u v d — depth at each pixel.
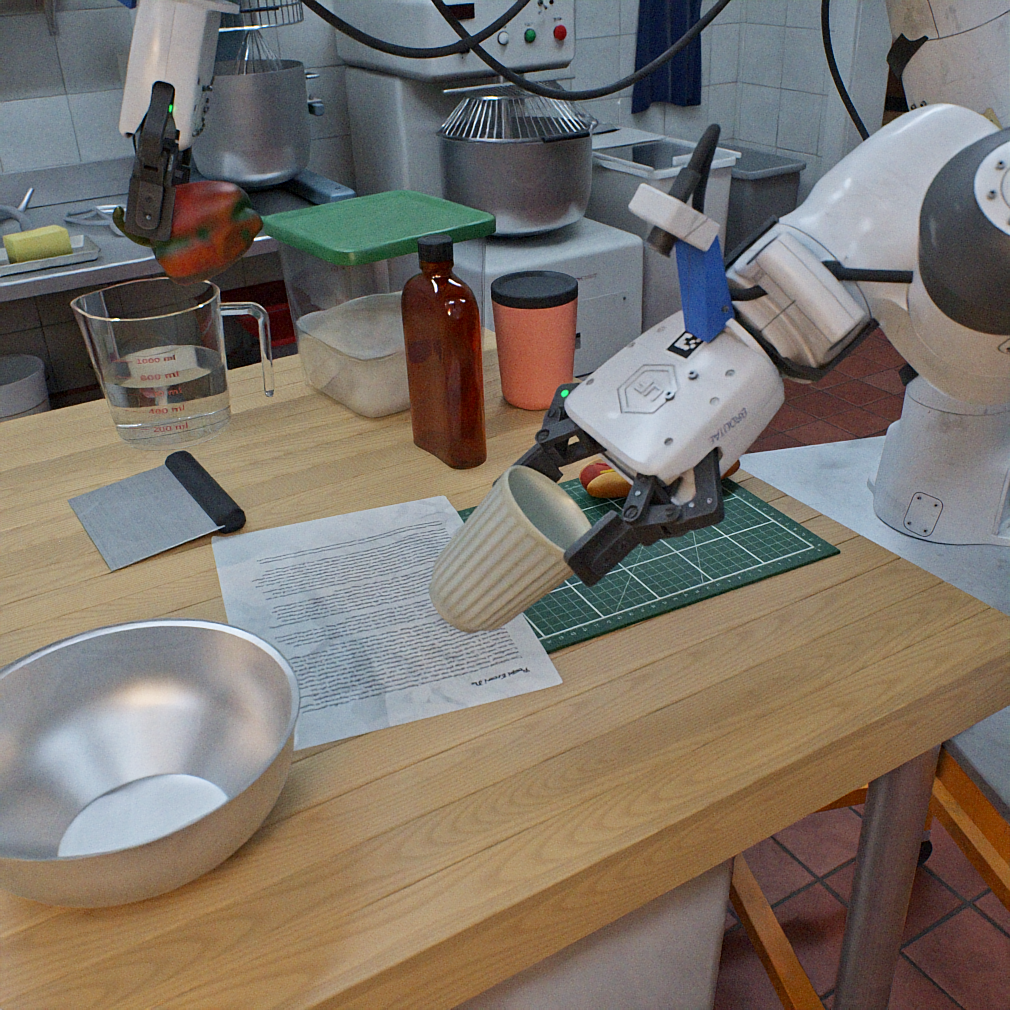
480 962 0.593
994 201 0.521
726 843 0.674
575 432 0.677
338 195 2.763
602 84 3.764
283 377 1.268
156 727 0.692
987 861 1.487
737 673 0.756
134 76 0.746
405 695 0.746
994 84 0.913
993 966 1.580
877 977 0.953
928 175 0.627
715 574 0.861
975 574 1.087
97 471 1.069
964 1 0.875
